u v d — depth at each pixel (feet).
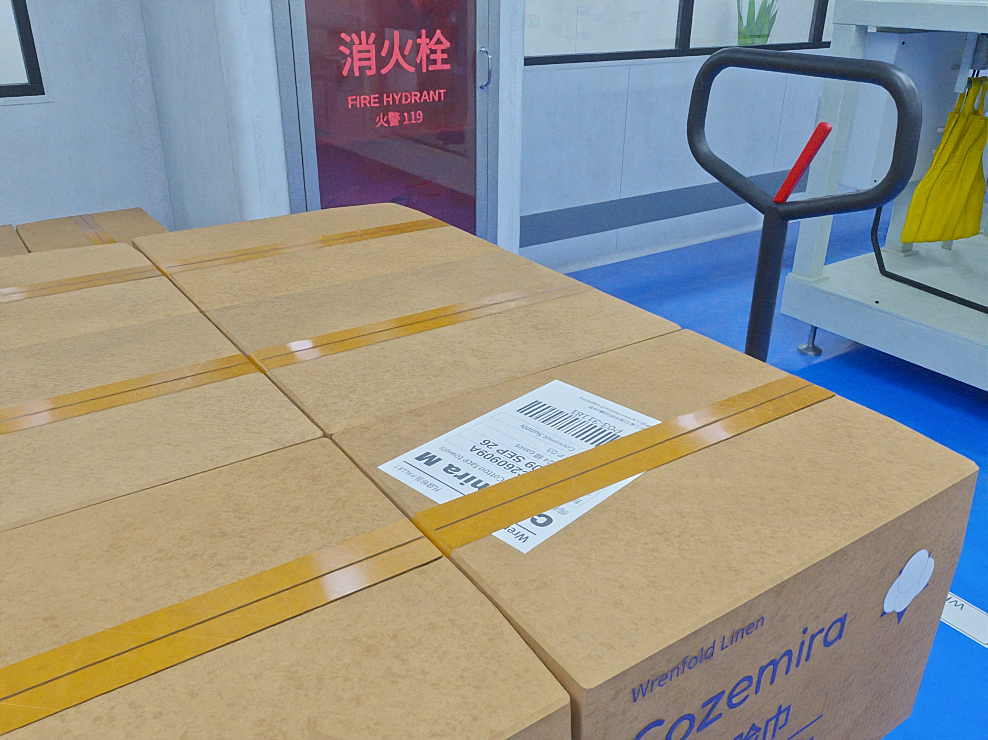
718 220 15.040
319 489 1.983
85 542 1.787
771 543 1.820
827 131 3.521
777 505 1.954
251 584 1.670
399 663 1.498
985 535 7.152
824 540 1.833
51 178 8.732
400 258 3.569
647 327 2.909
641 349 2.738
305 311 3.005
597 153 12.857
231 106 6.975
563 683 1.507
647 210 13.906
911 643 2.280
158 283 3.254
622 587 1.679
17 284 3.224
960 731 5.289
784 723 1.975
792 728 2.015
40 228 7.082
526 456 2.124
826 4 14.611
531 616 1.599
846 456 2.160
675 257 14.040
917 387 9.713
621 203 13.510
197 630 1.552
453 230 3.965
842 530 1.868
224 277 3.324
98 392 2.413
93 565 1.719
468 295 3.173
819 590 1.829
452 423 2.276
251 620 1.578
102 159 8.944
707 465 2.104
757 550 1.797
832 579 1.846
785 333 11.126
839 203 3.520
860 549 1.875
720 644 1.660
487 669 1.490
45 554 1.749
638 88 12.859
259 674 1.466
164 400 2.377
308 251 3.642
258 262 3.498
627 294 12.399
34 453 2.110
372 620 1.594
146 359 2.623
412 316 2.970
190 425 2.249
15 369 2.547
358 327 2.873
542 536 1.824
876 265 10.840
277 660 1.497
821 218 9.904
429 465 2.080
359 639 1.548
